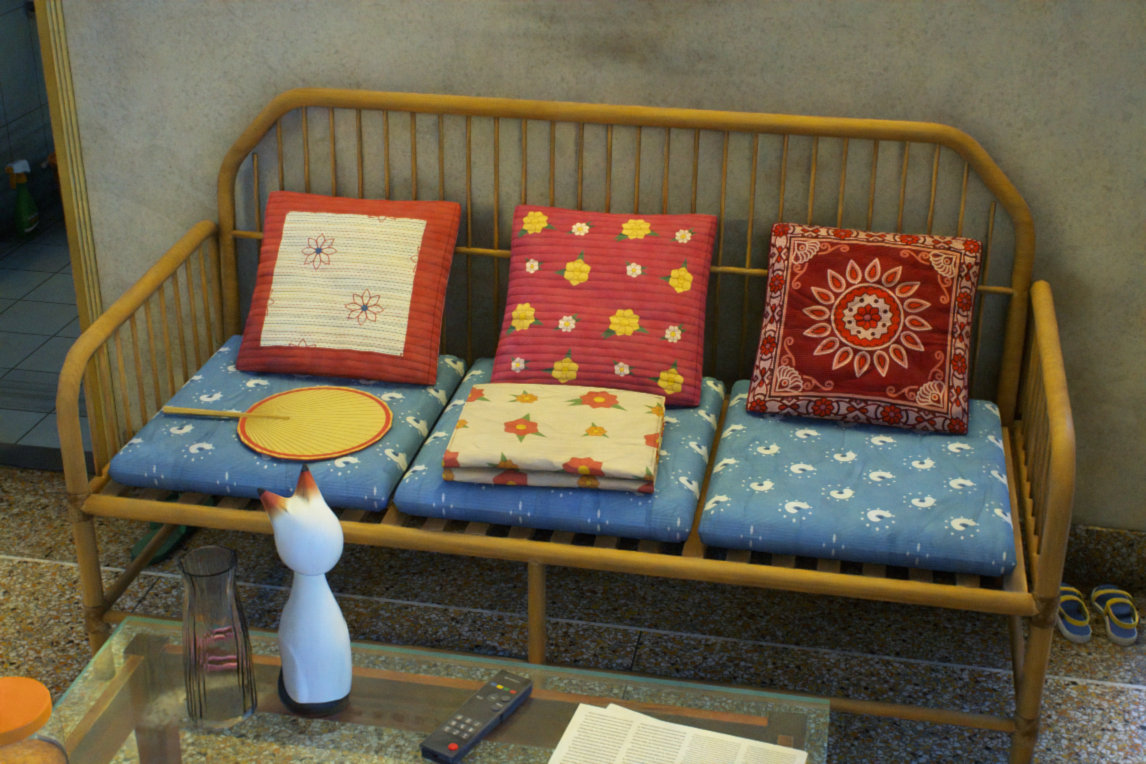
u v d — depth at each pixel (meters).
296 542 1.743
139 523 3.091
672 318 2.630
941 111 2.618
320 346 2.690
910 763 2.443
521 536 2.389
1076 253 2.675
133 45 2.847
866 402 2.532
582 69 2.705
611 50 2.681
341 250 2.735
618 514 2.344
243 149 2.830
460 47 2.730
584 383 2.624
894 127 2.593
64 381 2.414
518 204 2.832
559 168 2.789
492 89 2.751
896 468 2.436
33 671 2.648
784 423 2.573
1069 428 2.206
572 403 2.514
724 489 2.377
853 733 2.509
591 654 2.700
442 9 2.708
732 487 2.378
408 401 2.644
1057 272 2.695
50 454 3.338
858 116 2.648
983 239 2.696
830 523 2.297
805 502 2.339
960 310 2.575
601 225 2.703
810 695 2.383
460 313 2.947
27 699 1.591
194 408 2.613
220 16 2.792
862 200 2.707
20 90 4.595
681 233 2.681
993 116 2.605
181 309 3.059
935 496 2.358
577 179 2.791
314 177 2.887
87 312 3.103
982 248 2.634
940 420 2.528
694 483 2.416
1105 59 2.534
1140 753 2.470
